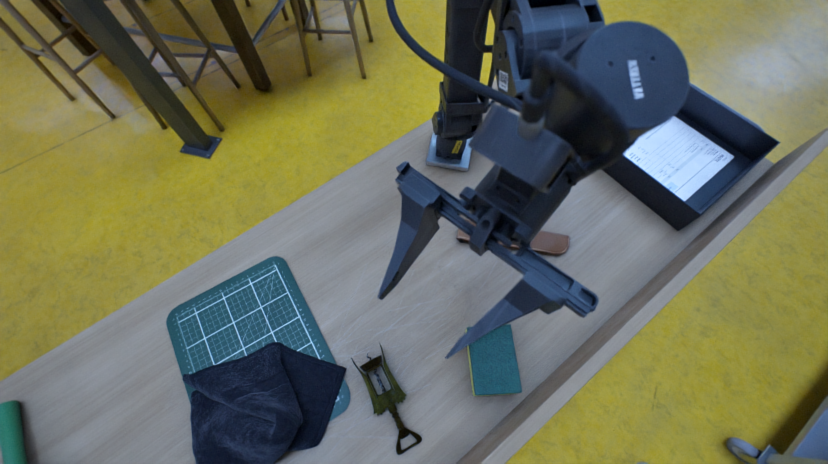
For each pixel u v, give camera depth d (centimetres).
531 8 26.9
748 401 134.3
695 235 66.5
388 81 212.0
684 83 19.2
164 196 180.0
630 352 142.8
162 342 60.1
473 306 61.6
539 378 56.4
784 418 131.7
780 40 220.0
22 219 176.0
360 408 55.1
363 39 228.9
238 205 176.8
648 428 131.2
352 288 63.5
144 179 184.8
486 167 74.2
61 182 185.2
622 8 236.8
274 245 67.5
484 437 52.2
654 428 131.2
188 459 52.7
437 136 70.6
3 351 148.4
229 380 54.4
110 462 52.7
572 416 133.4
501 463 41.5
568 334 59.2
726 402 134.4
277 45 228.2
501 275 64.0
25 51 182.3
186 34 234.9
